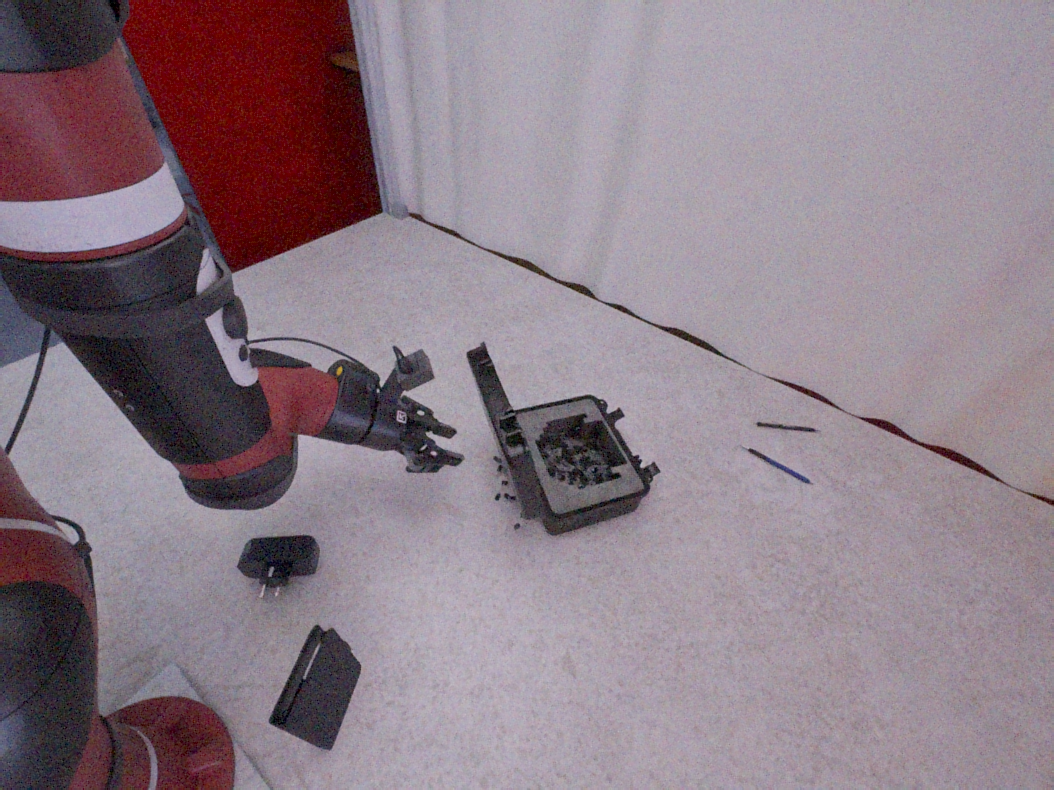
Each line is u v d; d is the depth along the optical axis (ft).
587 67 2.975
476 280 4.010
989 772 1.819
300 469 2.547
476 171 3.970
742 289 3.213
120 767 1.216
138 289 0.815
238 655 1.904
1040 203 2.121
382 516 2.387
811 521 2.562
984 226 2.297
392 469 2.592
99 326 0.820
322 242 4.261
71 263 0.746
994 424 2.796
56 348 3.053
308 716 1.458
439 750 1.737
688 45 2.600
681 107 2.803
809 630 2.148
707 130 2.778
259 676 1.858
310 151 5.609
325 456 2.619
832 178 2.546
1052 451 2.631
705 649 2.056
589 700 1.886
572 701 1.879
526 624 2.073
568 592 2.187
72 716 0.949
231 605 2.035
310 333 3.353
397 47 3.788
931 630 2.191
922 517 2.636
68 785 0.977
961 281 2.446
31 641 0.895
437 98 3.808
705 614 2.163
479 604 2.118
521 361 3.313
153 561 2.142
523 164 3.717
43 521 1.110
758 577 2.310
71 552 1.100
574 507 2.260
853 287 2.781
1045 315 2.356
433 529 2.358
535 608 2.124
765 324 3.207
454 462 2.304
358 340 3.339
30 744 0.872
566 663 1.975
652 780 1.723
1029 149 2.083
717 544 2.420
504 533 2.373
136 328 0.846
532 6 2.991
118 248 0.768
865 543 2.491
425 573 2.198
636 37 2.764
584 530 2.419
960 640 2.168
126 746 1.315
